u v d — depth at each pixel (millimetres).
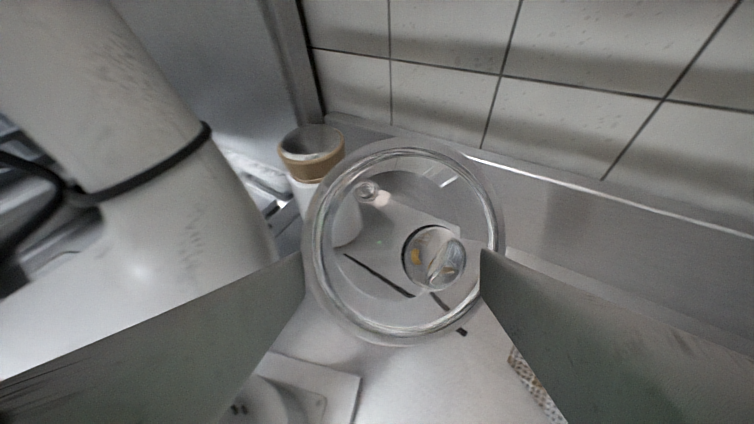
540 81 289
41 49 67
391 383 319
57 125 77
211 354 57
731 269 285
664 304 356
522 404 298
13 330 84
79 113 75
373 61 380
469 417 293
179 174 92
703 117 241
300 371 320
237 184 116
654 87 245
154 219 95
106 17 77
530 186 346
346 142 485
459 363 329
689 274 312
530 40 270
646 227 303
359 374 328
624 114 269
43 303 89
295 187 363
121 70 77
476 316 366
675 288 333
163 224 96
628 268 349
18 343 82
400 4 312
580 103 283
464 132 378
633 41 233
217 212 103
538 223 378
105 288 94
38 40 66
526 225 392
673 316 350
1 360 80
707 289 312
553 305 60
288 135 354
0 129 823
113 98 77
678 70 230
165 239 98
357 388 305
